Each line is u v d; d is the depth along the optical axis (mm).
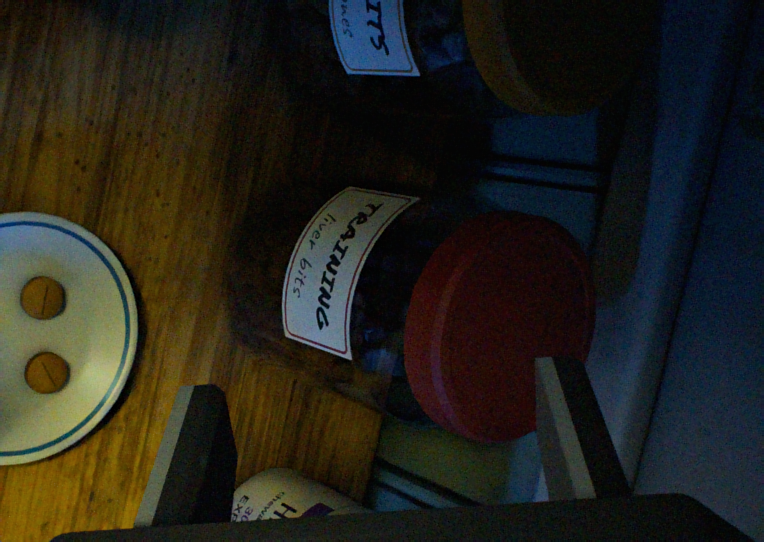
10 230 417
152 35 449
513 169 540
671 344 469
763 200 444
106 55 439
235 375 508
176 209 472
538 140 529
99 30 435
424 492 562
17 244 424
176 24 454
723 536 148
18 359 436
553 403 196
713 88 448
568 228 509
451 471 549
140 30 445
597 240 479
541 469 489
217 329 497
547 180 524
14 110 421
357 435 561
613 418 462
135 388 478
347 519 156
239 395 512
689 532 145
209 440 203
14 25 415
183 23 456
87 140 441
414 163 547
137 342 474
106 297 449
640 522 147
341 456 558
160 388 485
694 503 150
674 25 459
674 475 461
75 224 429
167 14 451
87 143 442
